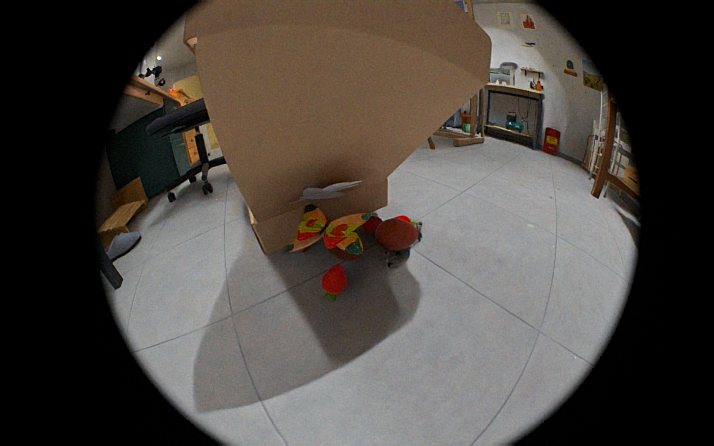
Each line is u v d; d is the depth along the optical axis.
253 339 0.181
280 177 0.198
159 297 0.189
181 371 0.097
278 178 0.197
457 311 0.216
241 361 0.149
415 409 0.112
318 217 0.313
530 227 0.361
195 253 0.319
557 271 0.229
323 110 0.131
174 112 0.424
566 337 0.119
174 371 0.090
